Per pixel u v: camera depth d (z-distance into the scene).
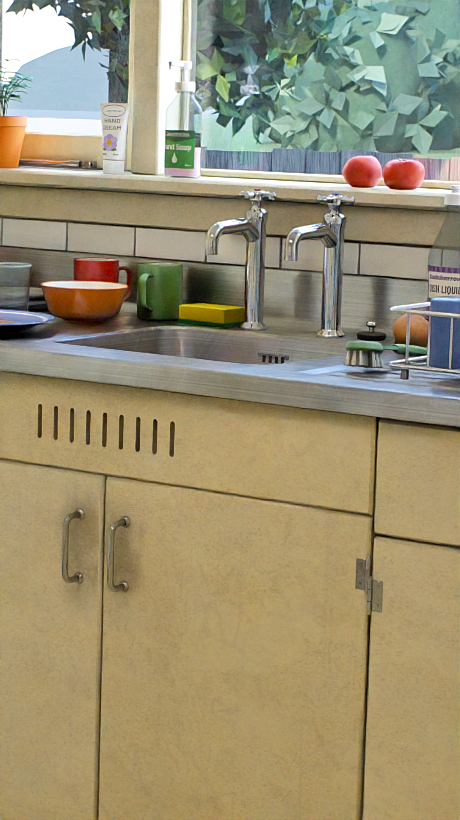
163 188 3.605
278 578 2.882
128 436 3.000
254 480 2.887
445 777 2.767
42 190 3.784
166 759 3.023
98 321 3.475
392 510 2.769
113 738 3.074
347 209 3.434
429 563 2.746
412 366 2.883
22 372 3.070
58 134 3.882
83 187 3.705
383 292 3.414
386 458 2.766
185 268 3.629
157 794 3.039
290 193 3.464
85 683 3.092
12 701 3.176
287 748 2.903
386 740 2.812
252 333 3.412
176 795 3.020
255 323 3.449
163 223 3.642
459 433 2.701
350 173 3.411
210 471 2.926
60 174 3.729
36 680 3.145
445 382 2.882
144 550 3.005
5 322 3.359
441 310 2.872
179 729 3.004
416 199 3.334
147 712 3.033
